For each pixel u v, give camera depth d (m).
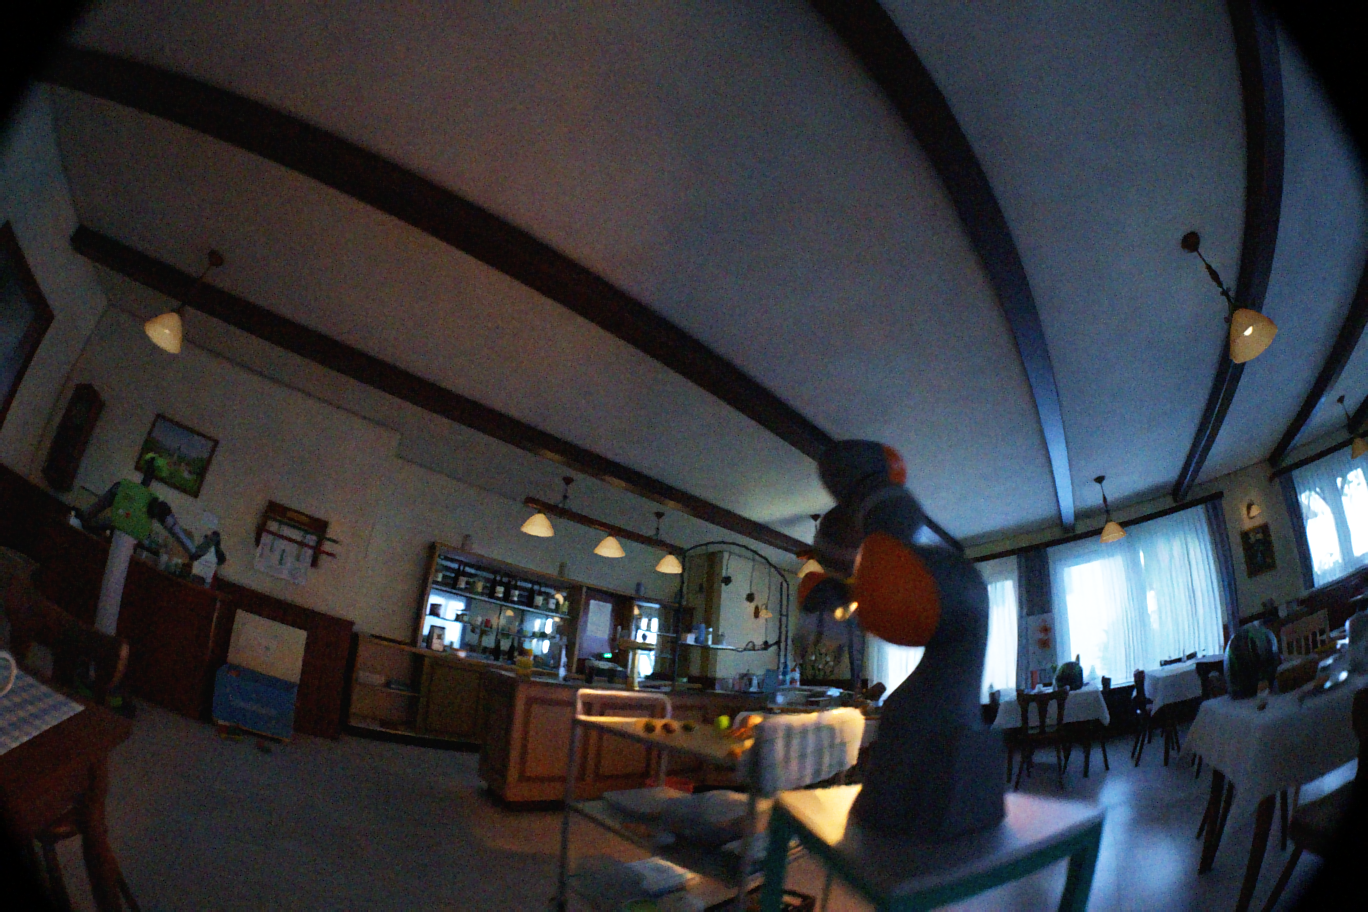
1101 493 3.501
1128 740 2.577
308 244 1.686
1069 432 2.644
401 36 0.871
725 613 5.799
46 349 0.959
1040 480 3.405
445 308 2.206
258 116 0.917
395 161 1.355
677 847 1.005
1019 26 0.659
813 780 0.994
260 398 2.749
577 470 3.720
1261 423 1.773
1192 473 2.562
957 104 1.005
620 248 1.835
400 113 1.159
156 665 1.445
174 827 0.587
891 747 0.544
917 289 1.829
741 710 3.413
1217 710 0.640
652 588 5.928
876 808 0.497
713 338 2.343
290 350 2.297
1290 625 0.670
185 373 2.251
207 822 0.756
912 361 2.297
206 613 1.828
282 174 1.272
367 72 0.965
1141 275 1.311
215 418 2.432
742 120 1.246
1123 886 0.653
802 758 0.939
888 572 0.636
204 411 2.363
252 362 2.628
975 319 1.914
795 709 3.192
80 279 1.128
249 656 2.215
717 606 5.814
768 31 0.932
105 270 1.336
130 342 1.835
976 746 0.448
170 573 1.749
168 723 1.260
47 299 0.816
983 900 1.021
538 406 3.107
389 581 3.767
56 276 0.836
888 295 1.900
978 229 1.325
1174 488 3.127
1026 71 0.792
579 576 5.246
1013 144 1.061
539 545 5.003
